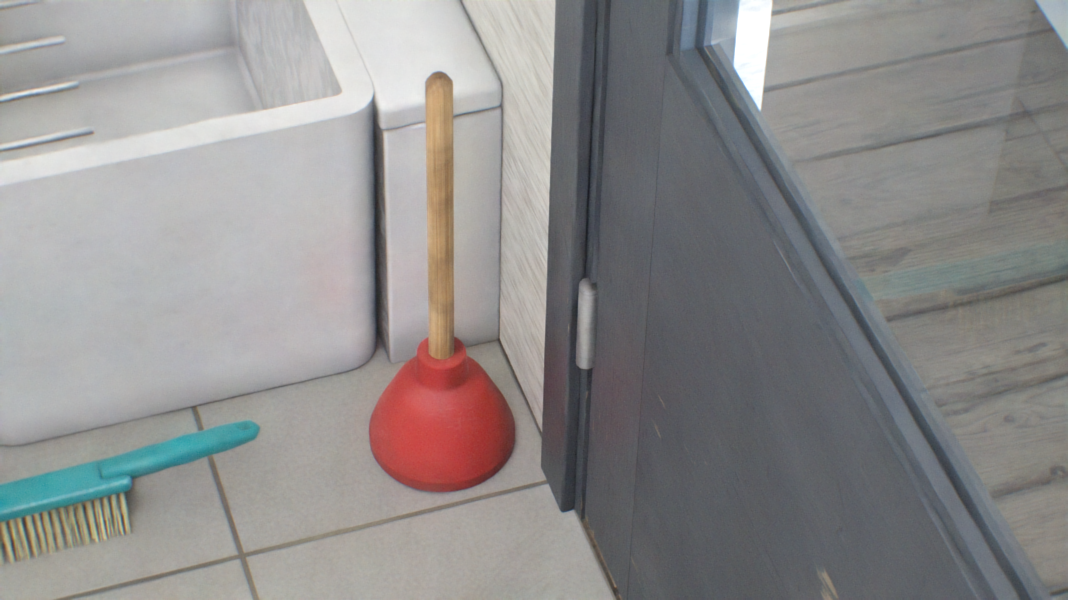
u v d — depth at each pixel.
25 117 2.619
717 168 1.727
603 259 2.048
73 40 2.629
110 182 2.154
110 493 2.239
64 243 2.184
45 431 2.335
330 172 2.229
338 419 2.375
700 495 1.928
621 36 1.873
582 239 2.065
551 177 2.082
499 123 2.257
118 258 2.217
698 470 1.919
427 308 2.387
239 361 2.355
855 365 1.570
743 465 1.811
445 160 2.108
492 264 2.376
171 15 2.649
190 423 2.367
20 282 2.199
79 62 2.650
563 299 2.128
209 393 2.372
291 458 2.339
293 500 2.304
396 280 2.348
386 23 2.278
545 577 2.248
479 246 2.354
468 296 2.394
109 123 2.615
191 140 2.161
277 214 2.243
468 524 2.289
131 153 2.148
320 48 2.268
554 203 2.090
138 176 2.160
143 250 2.220
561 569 2.255
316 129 2.189
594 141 1.989
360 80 2.222
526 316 2.329
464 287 2.384
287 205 2.239
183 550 2.260
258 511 2.294
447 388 2.281
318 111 2.191
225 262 2.262
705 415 1.873
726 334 1.785
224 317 2.309
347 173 2.237
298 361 2.381
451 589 2.236
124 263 2.223
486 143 2.268
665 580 2.074
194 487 2.312
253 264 2.275
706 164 1.748
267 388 2.393
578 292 2.107
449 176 2.124
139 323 2.279
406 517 2.293
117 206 2.175
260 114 2.187
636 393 2.038
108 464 2.238
